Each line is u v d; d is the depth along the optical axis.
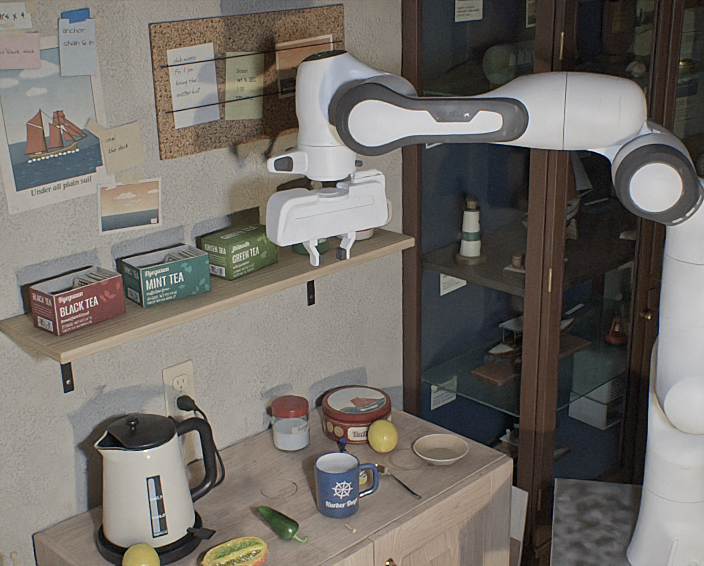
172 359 1.987
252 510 1.902
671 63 2.226
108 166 1.781
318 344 2.269
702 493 1.584
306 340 2.239
